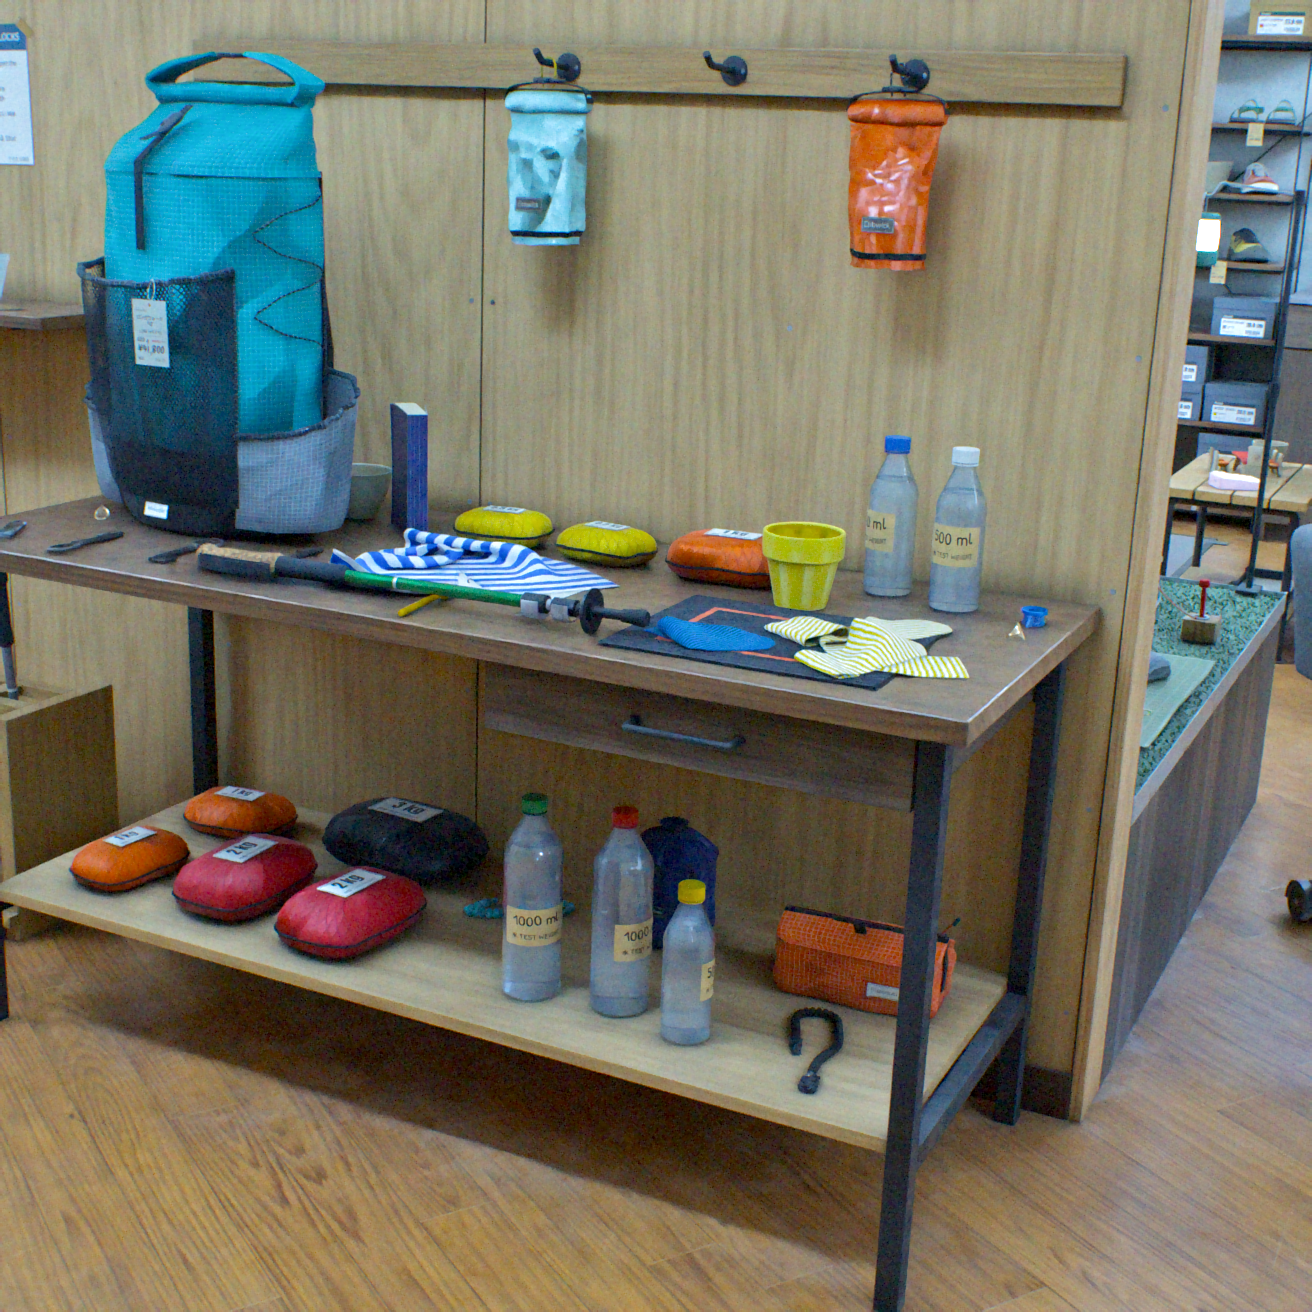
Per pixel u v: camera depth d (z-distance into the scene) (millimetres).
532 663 2085
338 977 2409
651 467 2612
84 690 3034
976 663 2075
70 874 2701
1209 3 2140
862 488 2475
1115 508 2327
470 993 2380
